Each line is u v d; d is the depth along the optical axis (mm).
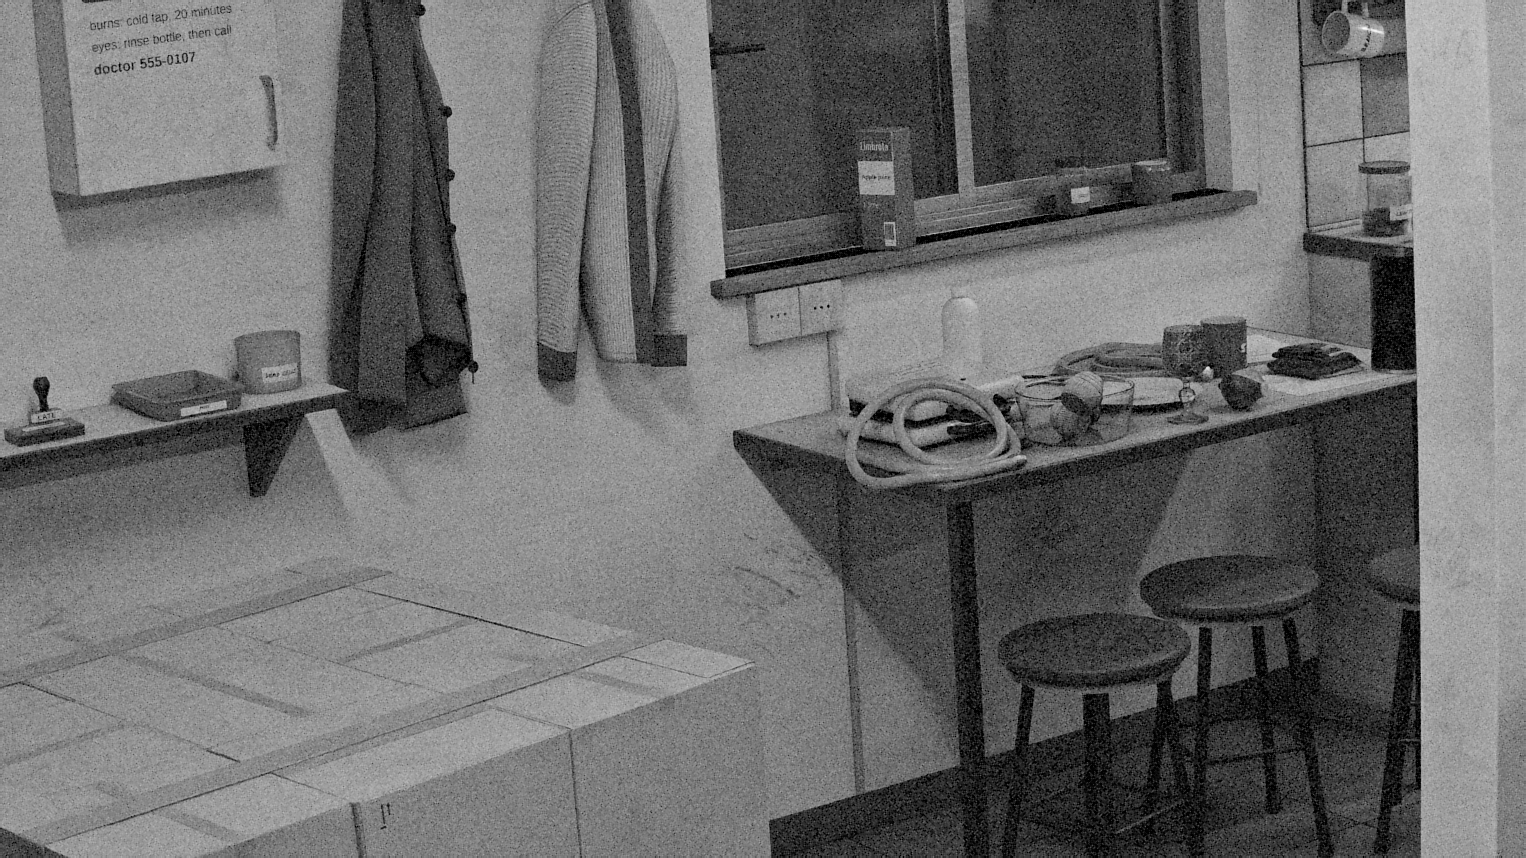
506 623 3198
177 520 4235
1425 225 3032
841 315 4795
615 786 2877
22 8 3984
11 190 4017
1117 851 4834
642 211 4394
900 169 4835
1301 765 5174
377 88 4162
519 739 2807
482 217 4439
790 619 4866
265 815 2634
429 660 3087
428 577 4480
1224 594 4622
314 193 4279
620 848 2891
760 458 4782
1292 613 4630
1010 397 4600
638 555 4684
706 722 2957
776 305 4722
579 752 2839
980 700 4407
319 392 4109
